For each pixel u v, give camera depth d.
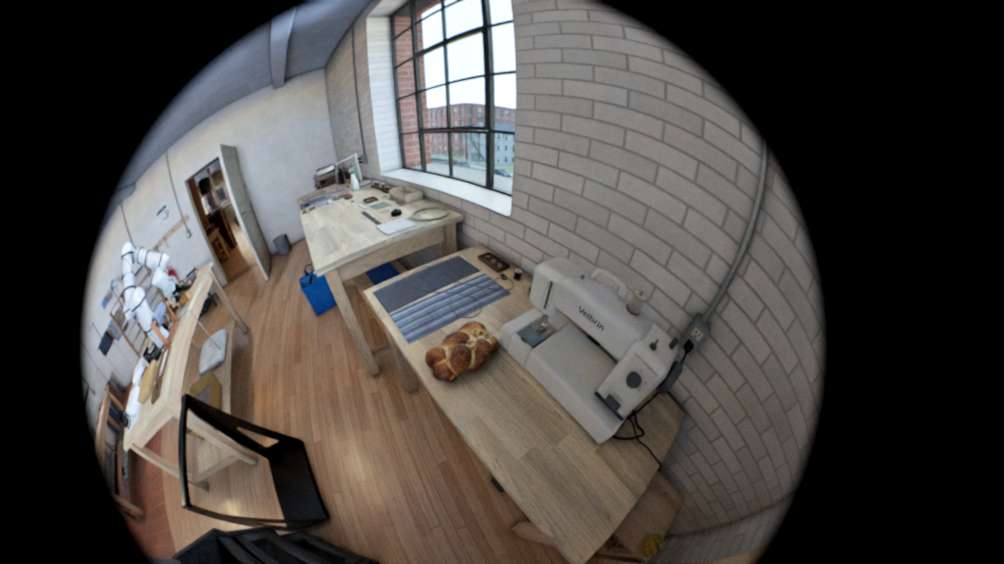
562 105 0.409
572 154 0.513
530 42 0.263
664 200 0.365
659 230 0.427
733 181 0.146
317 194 1.861
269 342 1.803
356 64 0.902
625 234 0.530
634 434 0.525
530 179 0.704
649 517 0.550
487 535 0.948
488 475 1.154
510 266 1.012
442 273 0.987
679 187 0.304
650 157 0.323
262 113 1.335
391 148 1.560
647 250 0.492
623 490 0.435
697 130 0.147
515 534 0.938
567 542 0.381
